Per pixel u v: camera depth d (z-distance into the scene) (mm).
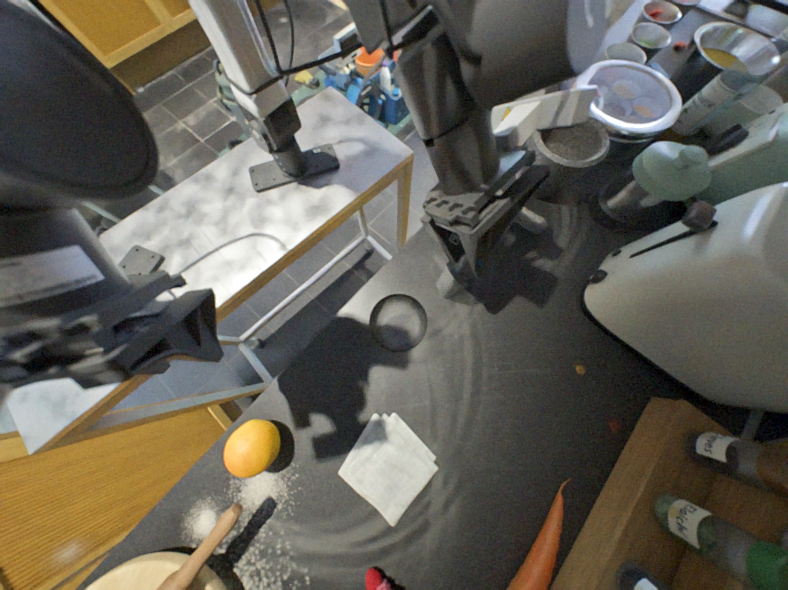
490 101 135
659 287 264
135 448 651
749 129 362
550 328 369
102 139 84
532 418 333
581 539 289
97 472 554
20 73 67
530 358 357
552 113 192
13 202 85
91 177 81
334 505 307
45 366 106
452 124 161
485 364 355
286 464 320
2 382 100
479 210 208
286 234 446
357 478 309
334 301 1328
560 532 282
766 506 230
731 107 430
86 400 366
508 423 332
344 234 1450
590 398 340
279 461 321
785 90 446
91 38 1519
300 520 302
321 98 548
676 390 342
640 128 394
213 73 1877
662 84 424
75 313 114
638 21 545
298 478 316
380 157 497
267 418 337
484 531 297
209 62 1915
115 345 116
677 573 249
